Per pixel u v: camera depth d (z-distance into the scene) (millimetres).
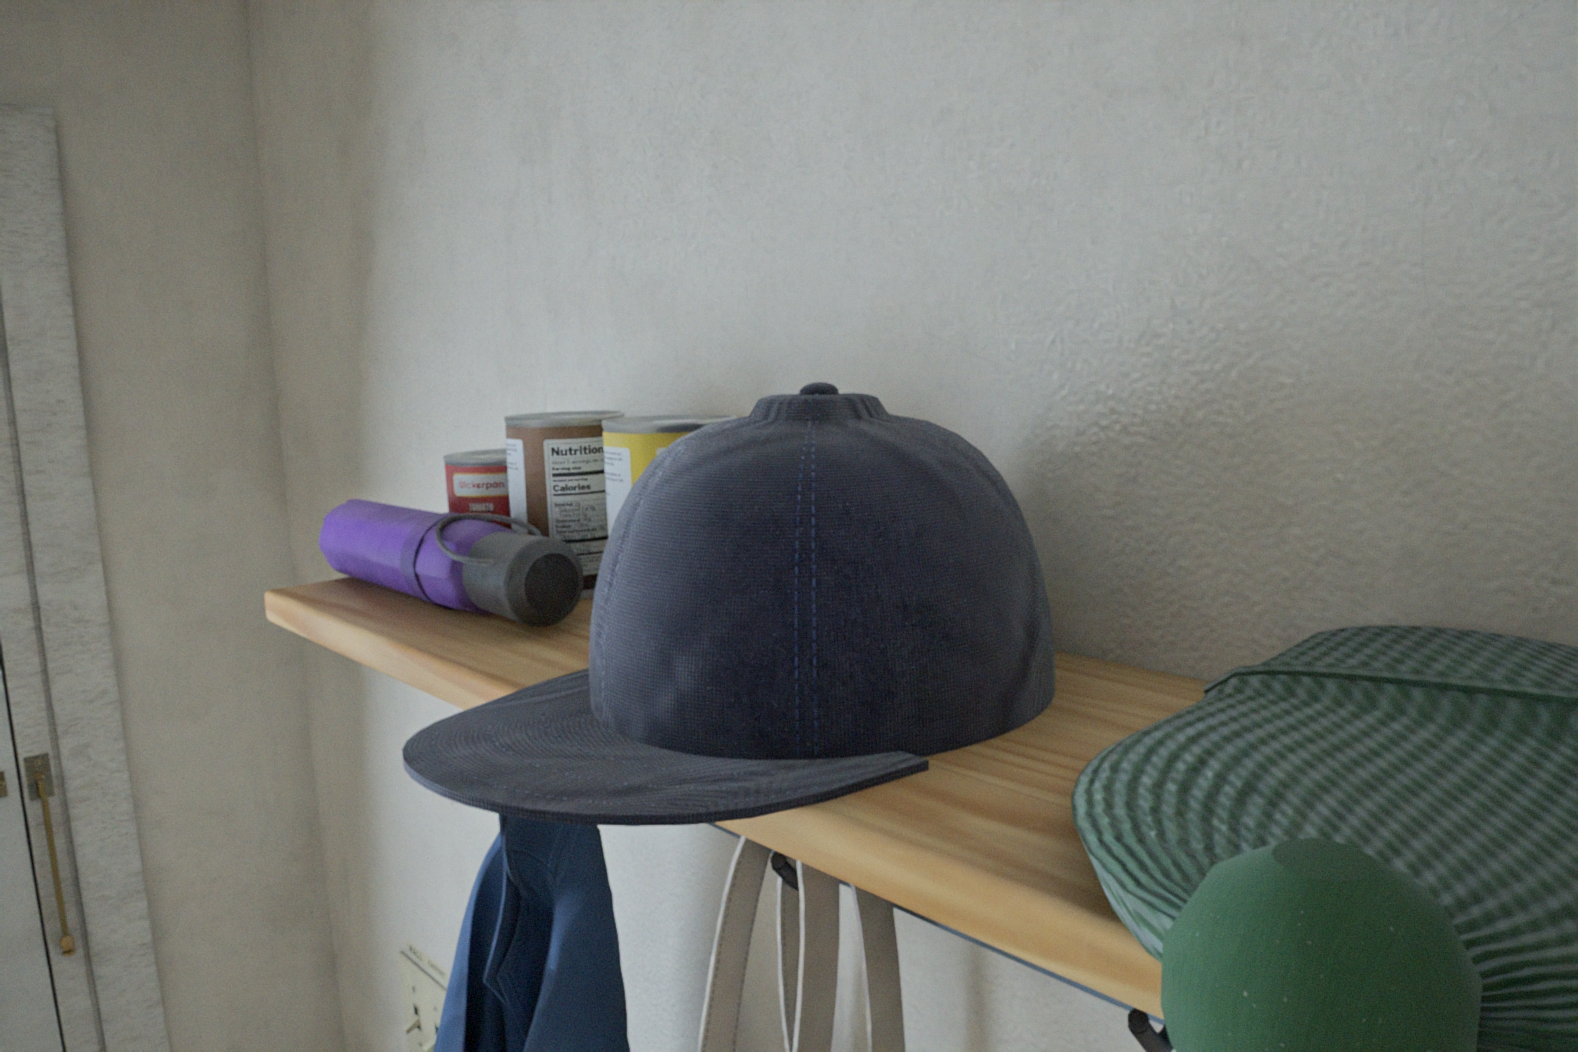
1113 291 466
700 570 378
